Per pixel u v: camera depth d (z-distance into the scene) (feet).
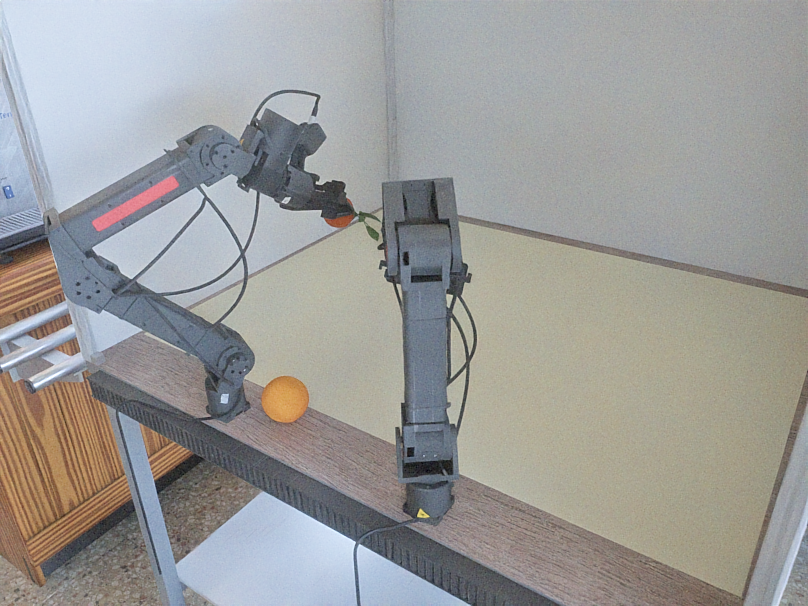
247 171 3.130
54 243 2.817
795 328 4.334
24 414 5.474
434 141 6.095
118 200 2.932
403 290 2.599
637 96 4.935
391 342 4.318
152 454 6.704
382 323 4.534
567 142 5.381
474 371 4.006
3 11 3.306
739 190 4.793
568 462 3.298
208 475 7.319
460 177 6.090
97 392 4.094
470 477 3.226
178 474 7.266
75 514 6.081
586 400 3.730
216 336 3.440
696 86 4.684
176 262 4.643
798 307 4.570
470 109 5.758
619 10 4.771
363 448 3.437
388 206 2.632
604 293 4.822
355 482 3.224
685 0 4.513
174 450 6.894
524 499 3.091
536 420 3.589
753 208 4.788
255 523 5.695
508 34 5.304
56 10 3.573
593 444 3.409
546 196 5.676
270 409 3.515
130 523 6.740
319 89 5.382
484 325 4.474
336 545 5.465
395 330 4.448
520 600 2.641
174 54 4.223
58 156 3.779
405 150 6.319
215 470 7.386
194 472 7.366
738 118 4.614
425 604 4.960
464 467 3.287
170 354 4.273
